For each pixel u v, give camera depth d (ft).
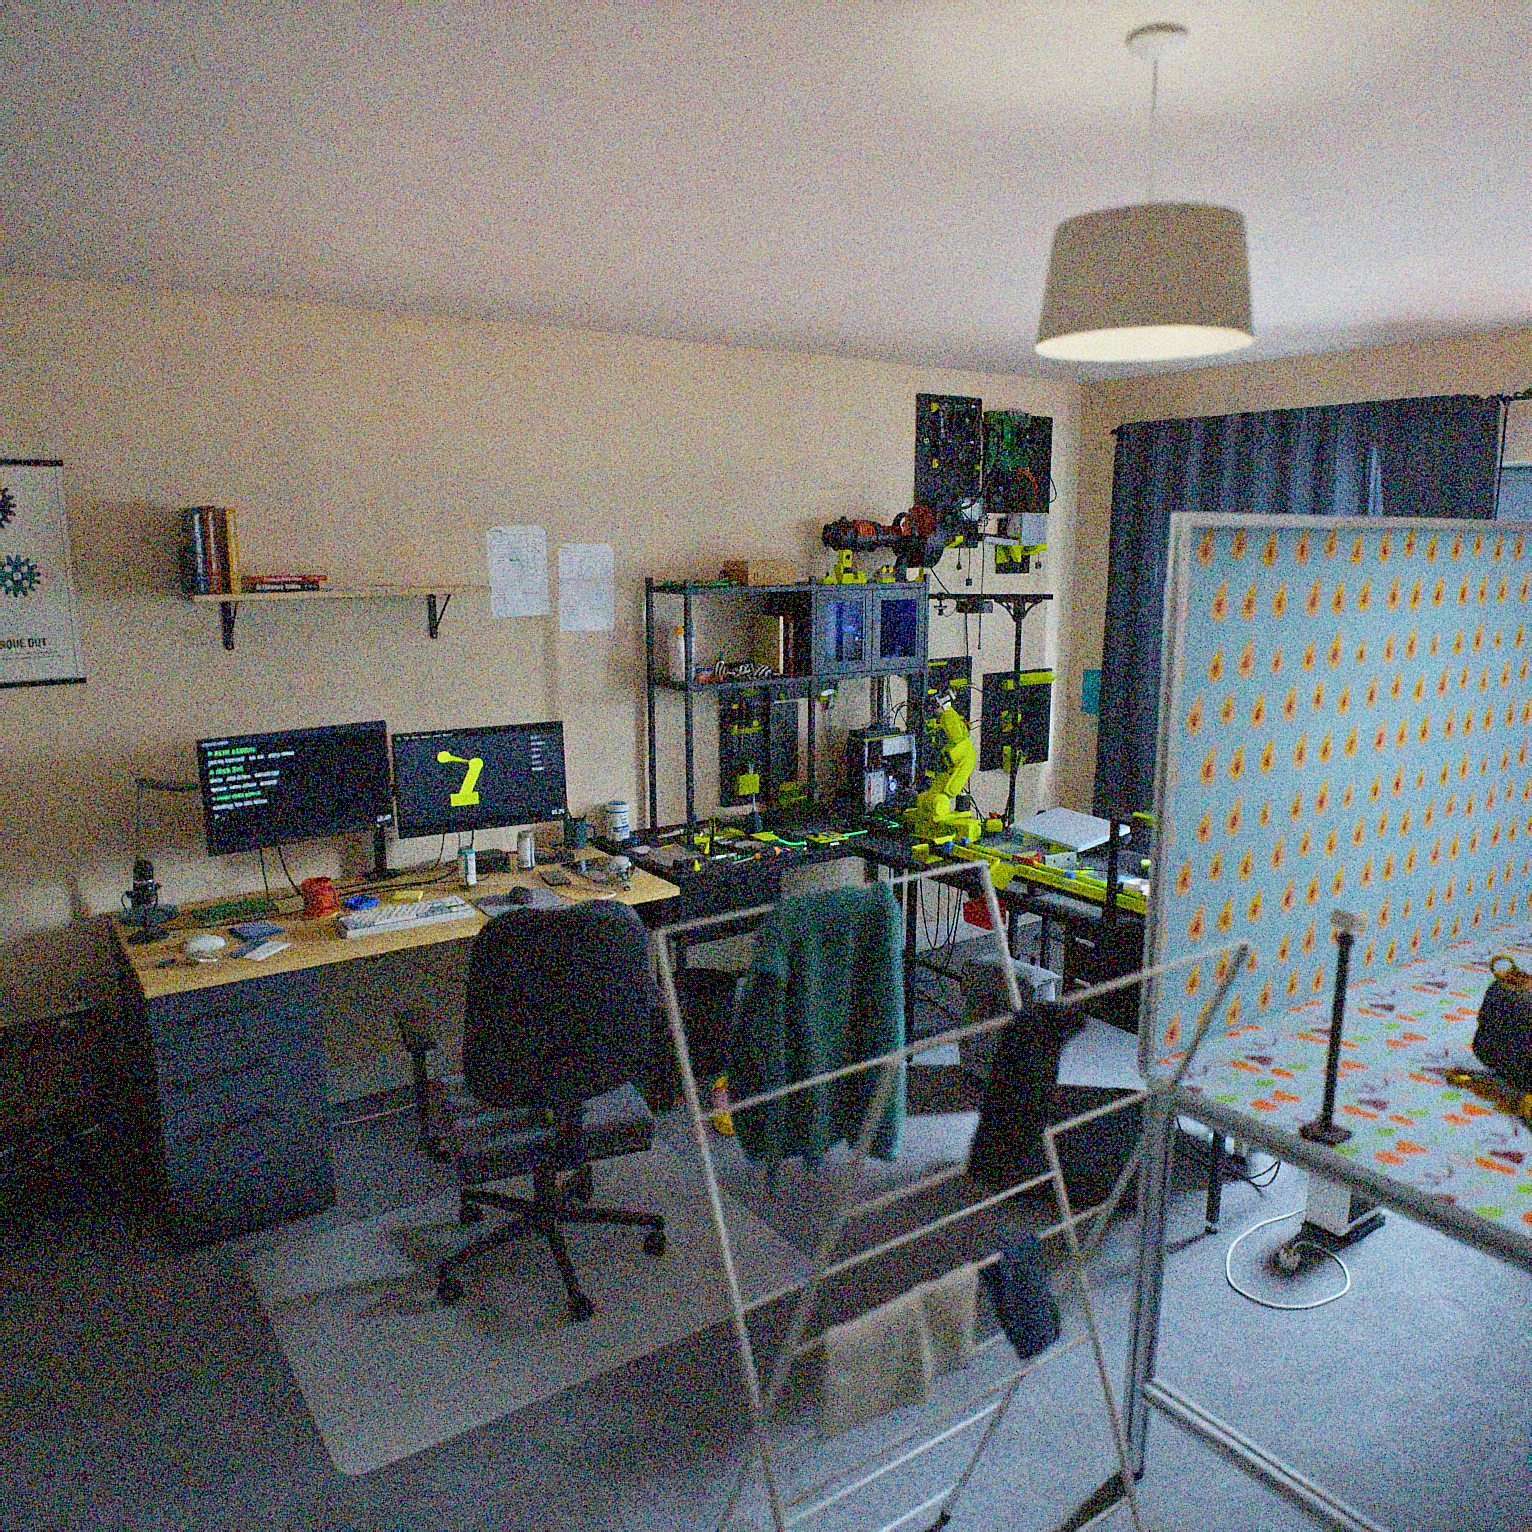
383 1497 7.421
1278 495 14.708
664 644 14.157
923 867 12.762
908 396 15.671
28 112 6.157
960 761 13.892
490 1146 8.958
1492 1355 8.665
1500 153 6.852
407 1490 7.479
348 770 11.364
